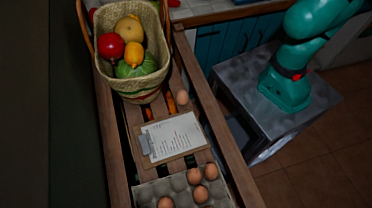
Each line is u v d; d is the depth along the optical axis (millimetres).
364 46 1841
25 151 260
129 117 736
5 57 267
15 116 258
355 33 1628
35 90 327
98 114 739
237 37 1267
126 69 686
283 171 1511
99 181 560
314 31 573
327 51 1882
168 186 607
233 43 1300
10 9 311
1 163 214
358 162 1560
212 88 1025
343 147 1617
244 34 1263
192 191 595
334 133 1676
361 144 1635
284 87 799
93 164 543
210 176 599
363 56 2001
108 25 788
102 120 727
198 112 1741
